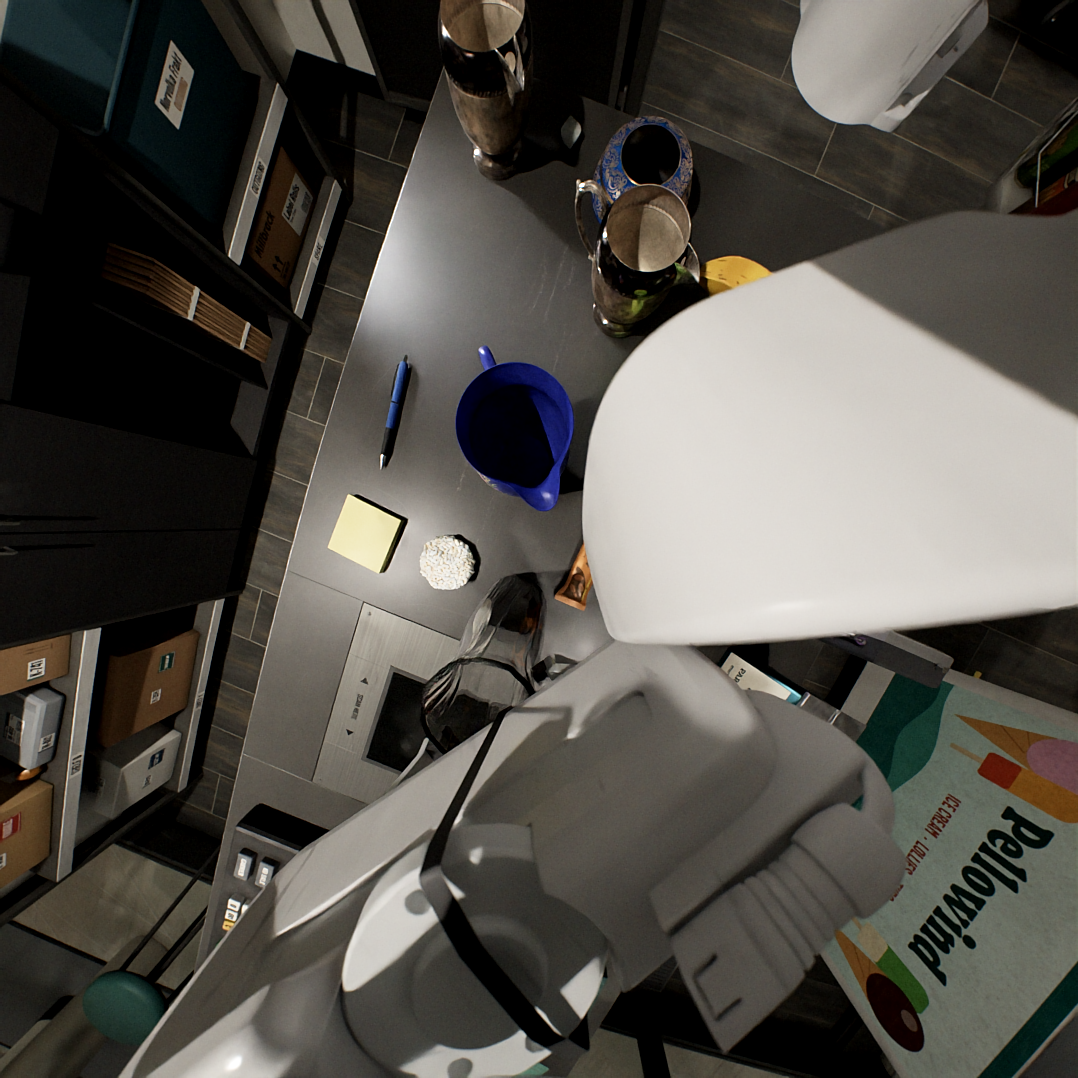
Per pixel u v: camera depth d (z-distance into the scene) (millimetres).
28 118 467
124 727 1040
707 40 1013
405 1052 54
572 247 297
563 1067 434
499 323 307
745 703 64
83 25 611
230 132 747
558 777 76
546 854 57
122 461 763
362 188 1105
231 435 1117
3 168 465
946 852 808
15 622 671
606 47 721
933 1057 689
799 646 341
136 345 920
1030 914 651
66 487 680
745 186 285
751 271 262
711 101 1038
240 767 380
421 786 103
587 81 792
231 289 942
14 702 795
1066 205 187
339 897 77
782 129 1043
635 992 1542
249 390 1095
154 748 1180
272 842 355
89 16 612
